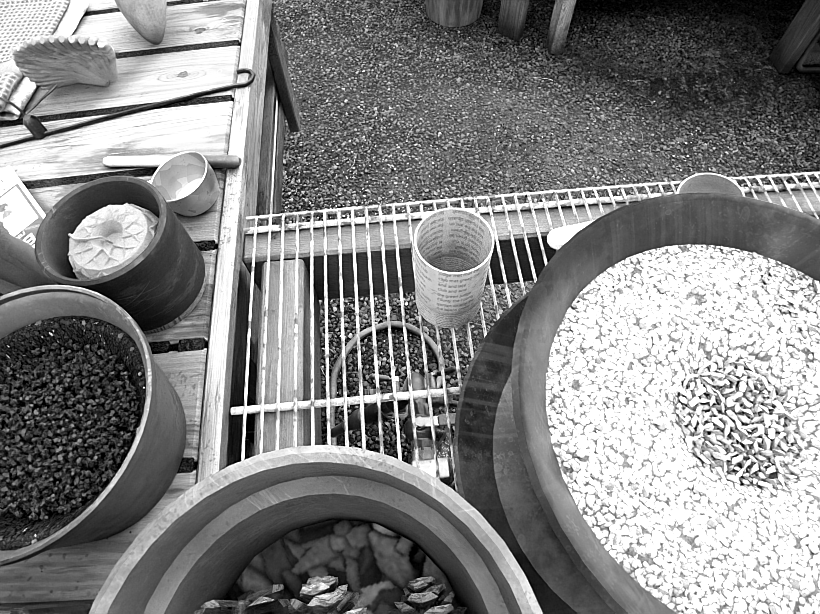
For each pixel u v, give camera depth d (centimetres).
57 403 32.0
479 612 22.2
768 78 170.2
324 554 25.8
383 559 25.7
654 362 27.6
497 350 37.5
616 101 165.7
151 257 34.5
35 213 45.5
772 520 23.6
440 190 149.8
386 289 42.8
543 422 25.4
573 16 187.3
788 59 165.8
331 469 22.1
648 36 181.1
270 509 23.3
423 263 34.1
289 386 40.2
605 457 25.0
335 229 46.9
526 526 33.4
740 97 165.5
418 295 39.3
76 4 60.4
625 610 19.7
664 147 155.3
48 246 35.6
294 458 20.8
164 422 31.6
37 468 30.1
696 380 28.4
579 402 26.5
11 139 51.7
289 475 22.3
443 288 35.3
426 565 25.6
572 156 154.4
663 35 182.1
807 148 154.8
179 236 37.5
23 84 53.6
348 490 23.1
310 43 182.8
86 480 29.6
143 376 31.5
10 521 28.9
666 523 23.5
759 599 21.9
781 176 47.7
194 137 50.9
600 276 30.4
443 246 39.9
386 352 126.8
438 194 148.9
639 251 31.1
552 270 27.6
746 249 31.3
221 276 43.2
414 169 153.8
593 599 31.3
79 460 30.3
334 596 19.1
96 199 38.2
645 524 23.4
